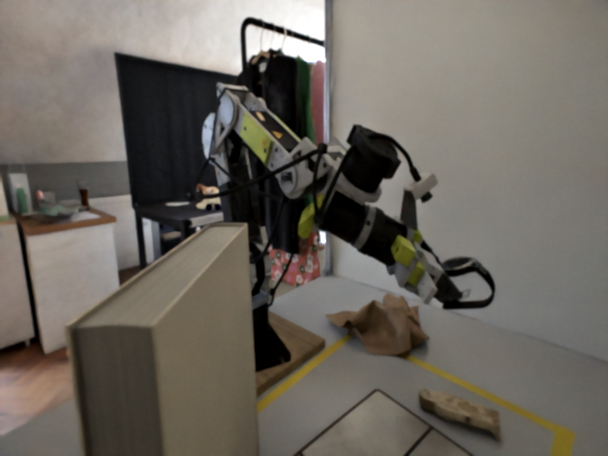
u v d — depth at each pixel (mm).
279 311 872
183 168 3101
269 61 1333
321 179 506
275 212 1438
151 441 192
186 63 3158
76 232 2346
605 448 482
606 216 626
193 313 225
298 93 1252
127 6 2522
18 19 2289
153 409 187
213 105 3272
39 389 1968
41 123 2936
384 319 711
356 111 968
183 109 3044
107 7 2465
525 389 581
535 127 677
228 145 625
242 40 1300
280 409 545
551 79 653
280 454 467
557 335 698
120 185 3778
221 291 288
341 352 688
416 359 659
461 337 731
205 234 368
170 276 248
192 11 2793
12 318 2334
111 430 194
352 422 513
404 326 674
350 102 979
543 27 654
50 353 2311
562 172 658
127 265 3902
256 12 3110
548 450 474
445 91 786
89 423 193
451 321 797
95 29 2542
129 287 233
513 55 689
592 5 610
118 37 2665
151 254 4091
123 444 196
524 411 536
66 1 2325
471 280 798
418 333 680
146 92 2792
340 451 466
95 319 190
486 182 749
